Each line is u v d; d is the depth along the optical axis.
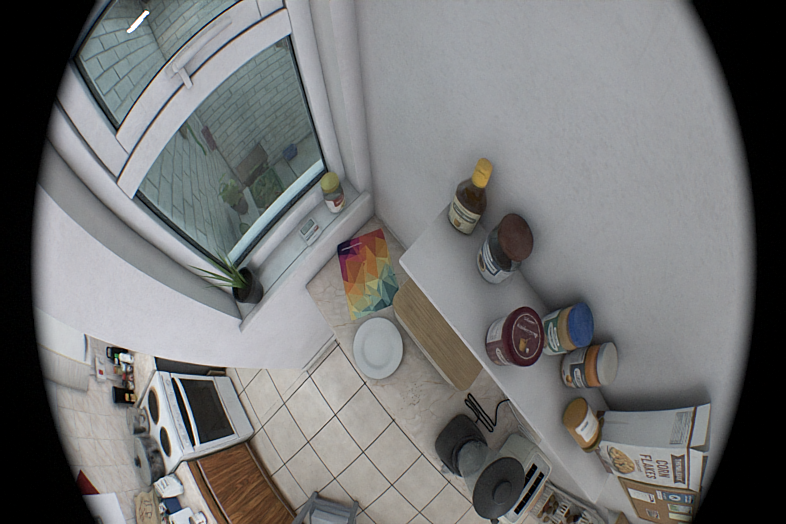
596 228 0.196
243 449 1.115
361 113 0.514
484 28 0.176
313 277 0.842
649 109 0.064
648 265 0.128
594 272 0.226
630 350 0.189
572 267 0.265
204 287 0.458
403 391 0.702
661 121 0.055
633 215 0.133
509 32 0.156
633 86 0.070
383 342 0.747
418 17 0.228
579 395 0.297
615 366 0.203
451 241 0.409
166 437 0.497
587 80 0.116
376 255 0.866
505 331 0.274
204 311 0.429
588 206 0.195
